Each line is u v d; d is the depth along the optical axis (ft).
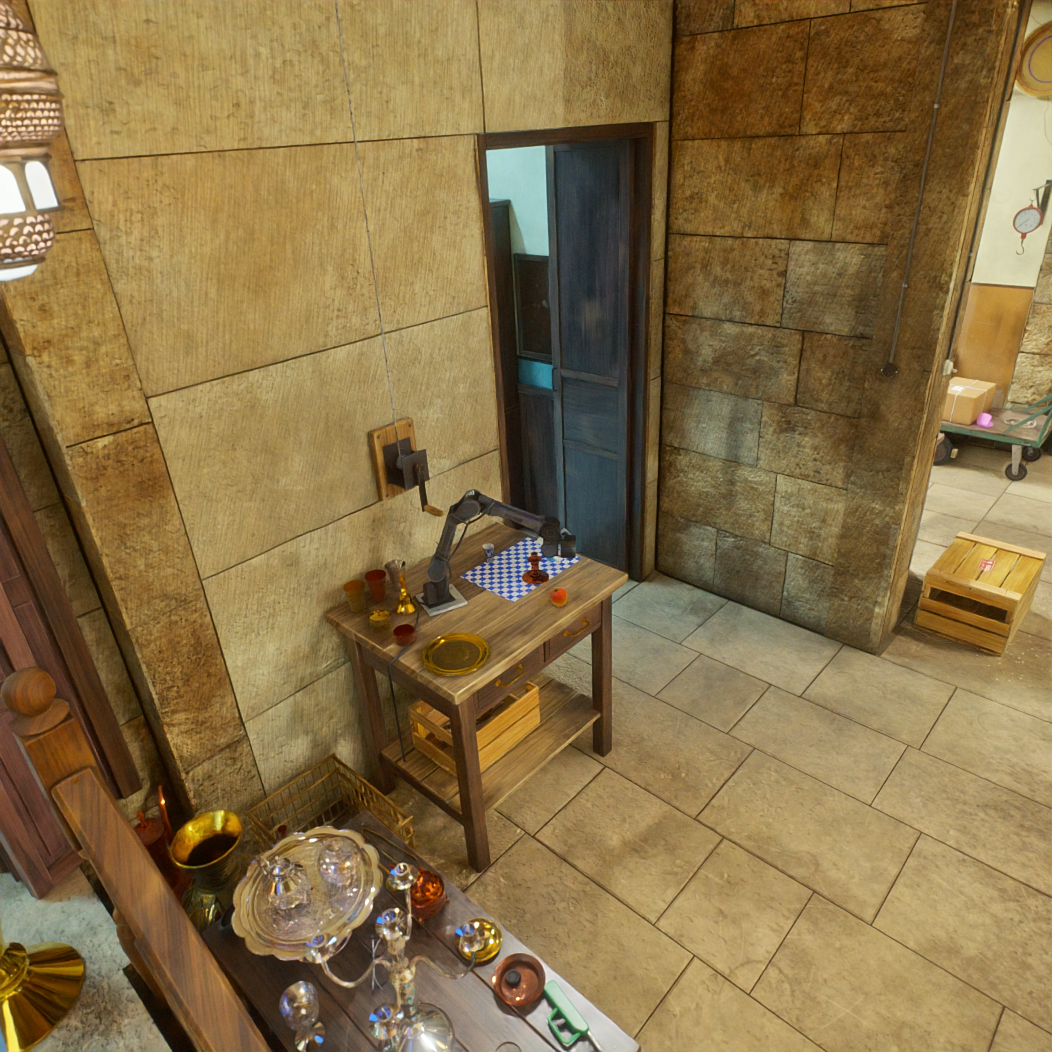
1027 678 11.146
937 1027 7.015
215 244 6.647
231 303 6.916
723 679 11.503
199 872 6.921
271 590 8.083
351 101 7.176
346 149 7.294
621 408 12.582
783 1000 7.305
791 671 11.578
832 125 9.413
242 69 6.379
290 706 8.735
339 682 9.187
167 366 6.641
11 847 6.569
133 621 7.058
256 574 7.890
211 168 6.458
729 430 12.108
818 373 10.740
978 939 7.728
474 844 8.514
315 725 9.099
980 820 9.000
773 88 9.714
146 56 5.842
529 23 8.458
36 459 6.529
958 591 11.662
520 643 7.904
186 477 7.037
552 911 8.266
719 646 12.221
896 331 9.762
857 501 11.052
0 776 6.428
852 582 11.606
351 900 5.685
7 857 6.947
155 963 4.585
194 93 6.184
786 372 11.051
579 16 8.976
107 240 6.036
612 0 9.295
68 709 5.036
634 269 11.542
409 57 7.492
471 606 8.569
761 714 10.788
